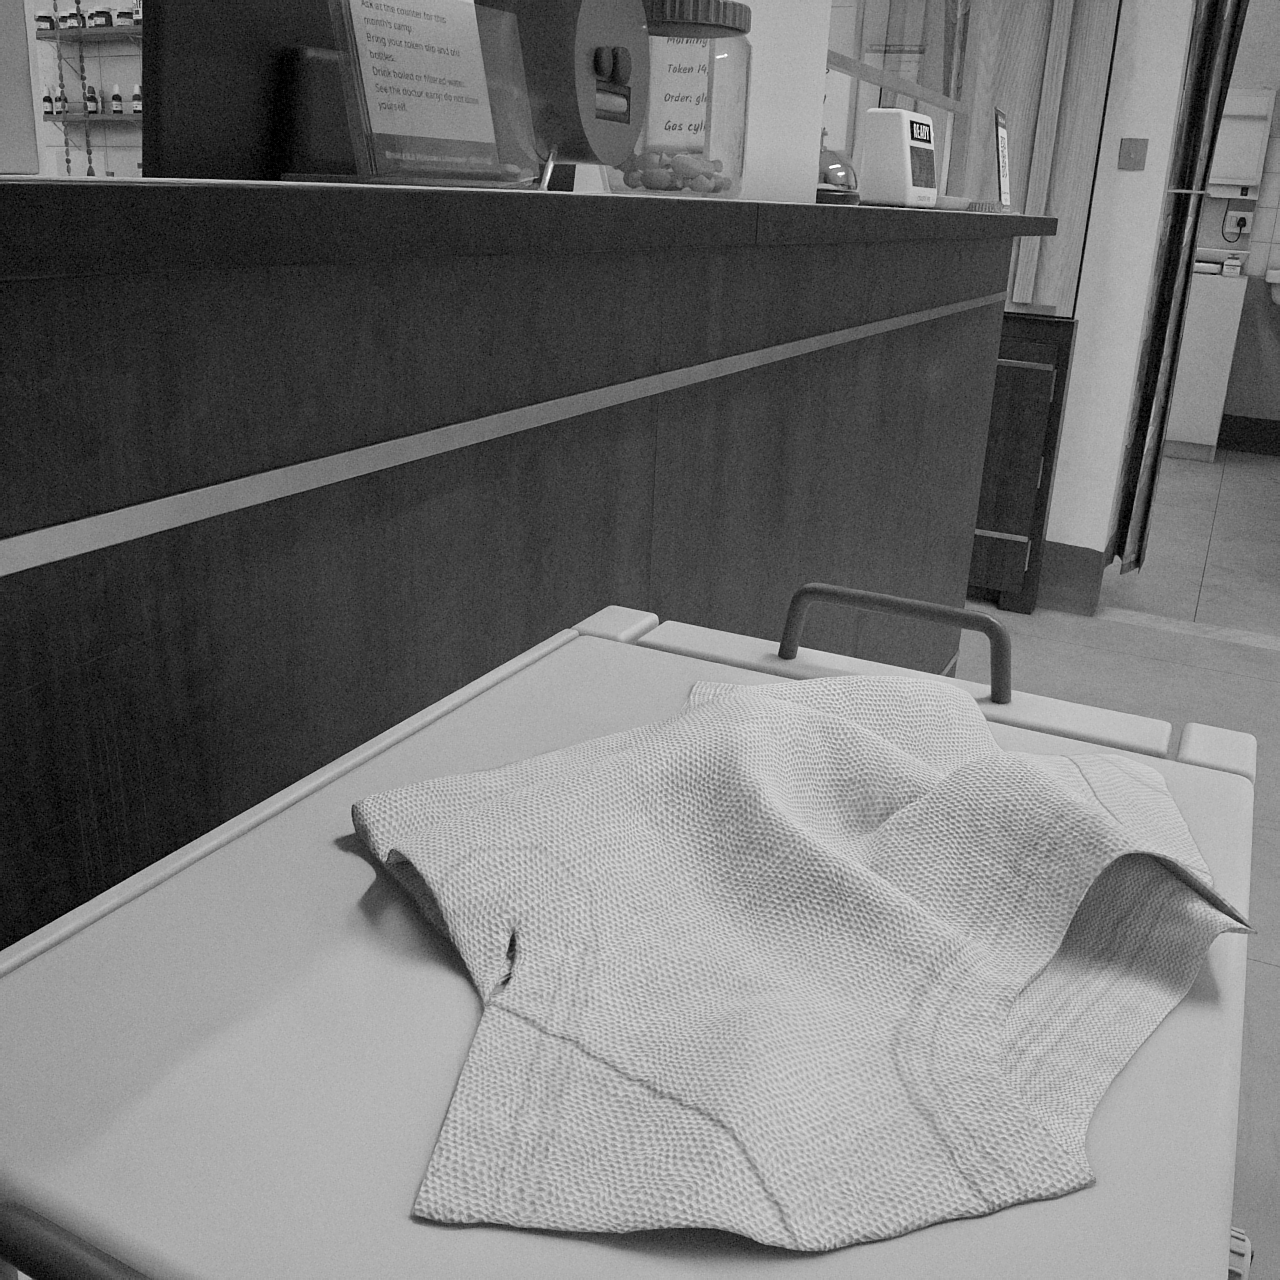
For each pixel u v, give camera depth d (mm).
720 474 1057
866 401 1424
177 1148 263
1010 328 3015
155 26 739
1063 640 3026
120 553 490
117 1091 278
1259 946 1775
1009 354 3013
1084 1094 290
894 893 344
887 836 382
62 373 448
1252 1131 1405
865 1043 303
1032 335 2997
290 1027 304
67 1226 243
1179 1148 276
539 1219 247
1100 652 2955
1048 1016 318
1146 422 3301
